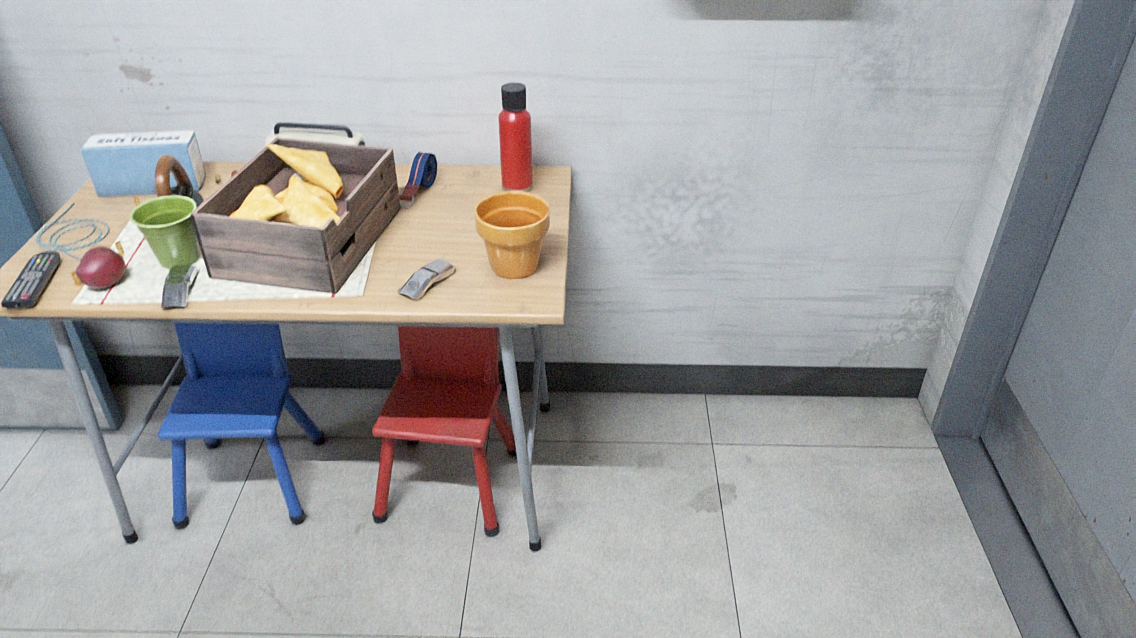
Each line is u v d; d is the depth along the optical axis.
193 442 2.358
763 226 2.182
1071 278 1.936
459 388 2.108
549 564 2.039
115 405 2.370
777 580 2.005
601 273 2.277
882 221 2.166
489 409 2.049
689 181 2.113
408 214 1.893
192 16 1.907
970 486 2.234
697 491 2.220
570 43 1.921
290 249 1.602
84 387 1.809
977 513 2.163
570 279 2.290
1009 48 1.905
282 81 1.989
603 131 2.042
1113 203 1.787
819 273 2.261
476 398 2.079
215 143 2.084
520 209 1.716
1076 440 1.907
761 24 1.887
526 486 1.938
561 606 1.949
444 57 1.946
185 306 1.621
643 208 2.160
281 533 2.112
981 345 2.198
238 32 1.925
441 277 1.674
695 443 2.356
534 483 2.241
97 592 1.979
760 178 2.104
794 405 2.478
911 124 2.014
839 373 2.456
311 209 1.678
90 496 2.206
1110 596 1.776
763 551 2.070
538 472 2.271
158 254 1.683
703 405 2.477
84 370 2.257
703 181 2.112
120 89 2.010
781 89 1.971
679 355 2.432
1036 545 2.069
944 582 2.002
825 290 2.291
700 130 2.034
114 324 2.415
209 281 1.679
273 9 1.893
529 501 1.967
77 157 2.115
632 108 2.006
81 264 1.618
